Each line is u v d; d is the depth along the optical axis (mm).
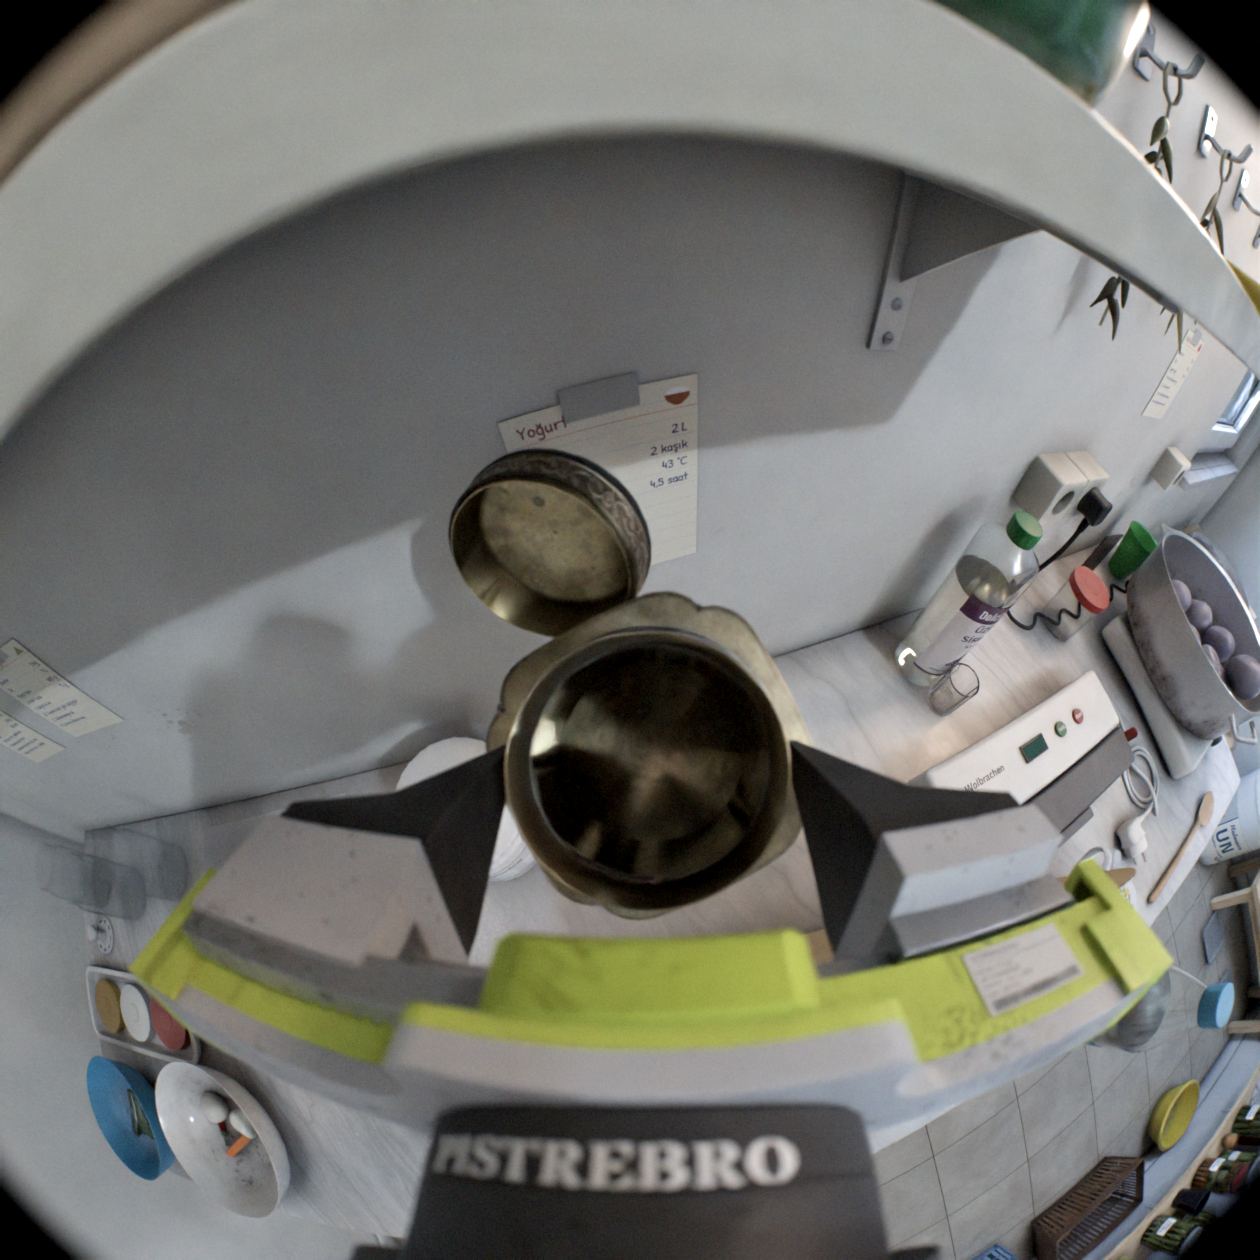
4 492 98
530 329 182
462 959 85
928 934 59
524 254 151
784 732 116
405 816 85
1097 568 614
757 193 144
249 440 172
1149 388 285
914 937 60
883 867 69
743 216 153
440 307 160
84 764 309
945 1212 495
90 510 145
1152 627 411
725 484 302
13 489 102
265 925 52
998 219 109
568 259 158
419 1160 275
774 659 561
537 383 207
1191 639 335
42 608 163
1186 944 730
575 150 117
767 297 193
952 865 61
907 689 530
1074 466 350
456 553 191
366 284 139
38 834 380
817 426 276
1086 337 225
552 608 222
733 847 133
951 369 250
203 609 239
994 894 63
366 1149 273
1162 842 364
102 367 100
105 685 244
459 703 442
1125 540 554
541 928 423
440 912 79
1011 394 277
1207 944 676
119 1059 247
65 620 181
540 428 229
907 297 195
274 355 146
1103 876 56
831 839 95
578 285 170
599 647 133
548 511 192
